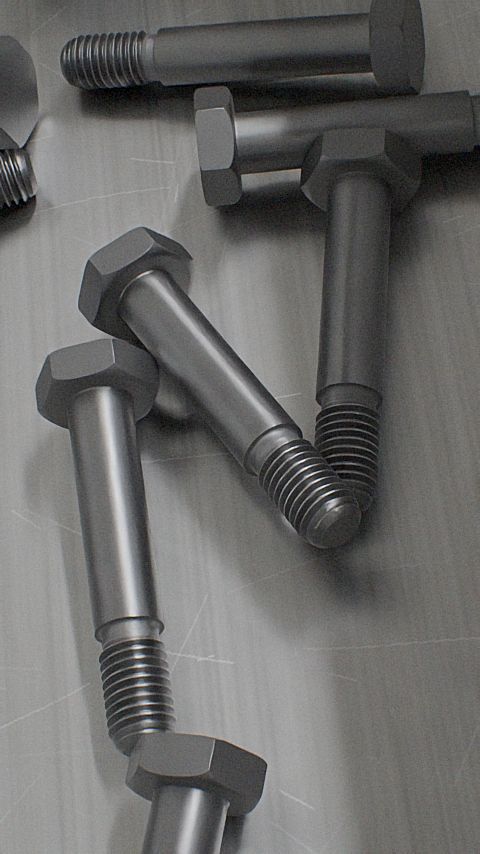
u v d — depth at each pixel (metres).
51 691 0.349
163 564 0.359
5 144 0.417
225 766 0.314
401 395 0.370
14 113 0.414
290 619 0.348
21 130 0.418
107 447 0.356
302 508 0.337
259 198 0.403
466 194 0.394
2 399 0.386
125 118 0.422
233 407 0.352
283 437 0.347
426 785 0.326
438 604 0.344
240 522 0.361
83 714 0.345
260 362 0.380
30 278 0.402
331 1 0.431
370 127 0.389
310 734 0.335
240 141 0.390
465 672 0.336
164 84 0.419
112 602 0.341
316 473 0.340
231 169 0.386
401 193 0.386
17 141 0.416
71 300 0.397
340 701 0.337
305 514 0.336
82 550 0.364
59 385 0.361
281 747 0.335
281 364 0.379
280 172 0.406
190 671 0.346
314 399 0.373
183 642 0.349
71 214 0.410
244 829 0.328
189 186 0.408
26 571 0.363
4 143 0.416
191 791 0.315
